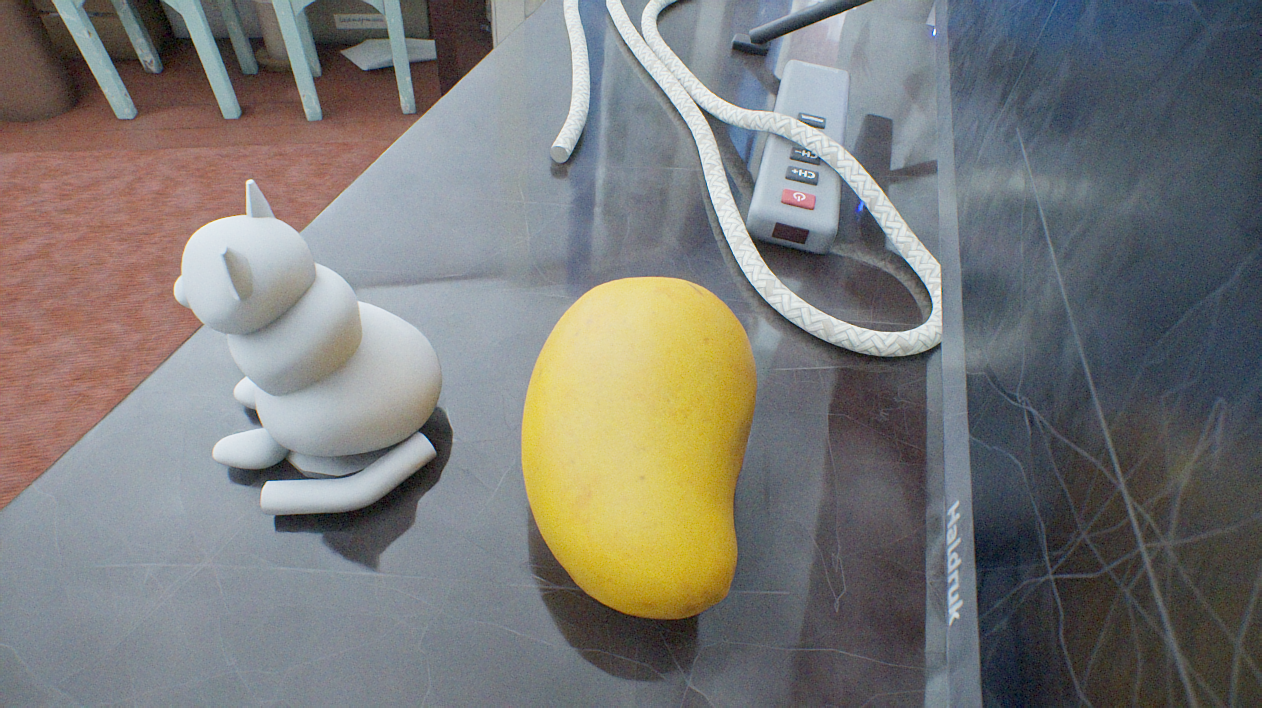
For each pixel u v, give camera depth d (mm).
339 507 207
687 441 181
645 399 183
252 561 202
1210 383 85
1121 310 109
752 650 198
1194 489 83
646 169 359
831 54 478
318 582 199
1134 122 123
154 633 186
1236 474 78
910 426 259
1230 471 78
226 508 212
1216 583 76
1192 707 75
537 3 1666
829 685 193
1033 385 131
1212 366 86
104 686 177
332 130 1625
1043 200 152
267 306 172
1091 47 151
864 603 211
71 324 1153
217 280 166
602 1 504
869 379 274
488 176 342
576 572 179
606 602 178
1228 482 78
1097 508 100
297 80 1563
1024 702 105
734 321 214
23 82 1476
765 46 463
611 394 184
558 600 203
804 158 342
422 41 1954
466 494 223
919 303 308
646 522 170
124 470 217
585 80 399
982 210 192
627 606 174
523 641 194
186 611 191
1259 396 78
